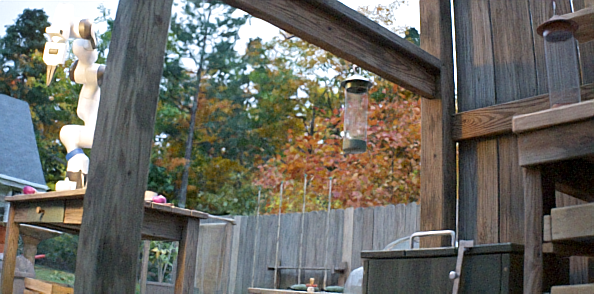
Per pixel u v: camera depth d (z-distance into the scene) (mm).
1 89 39337
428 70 1869
